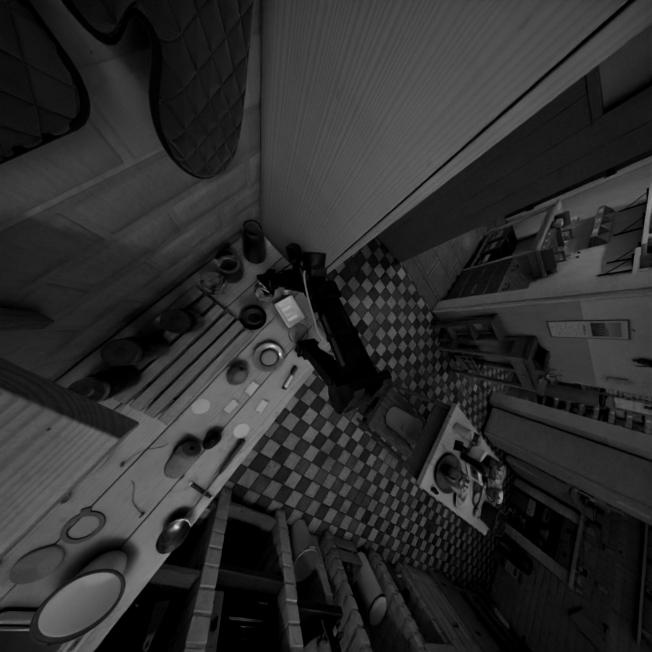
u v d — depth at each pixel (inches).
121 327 16.89
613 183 87.60
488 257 94.51
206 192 12.47
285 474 57.28
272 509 55.63
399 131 7.42
